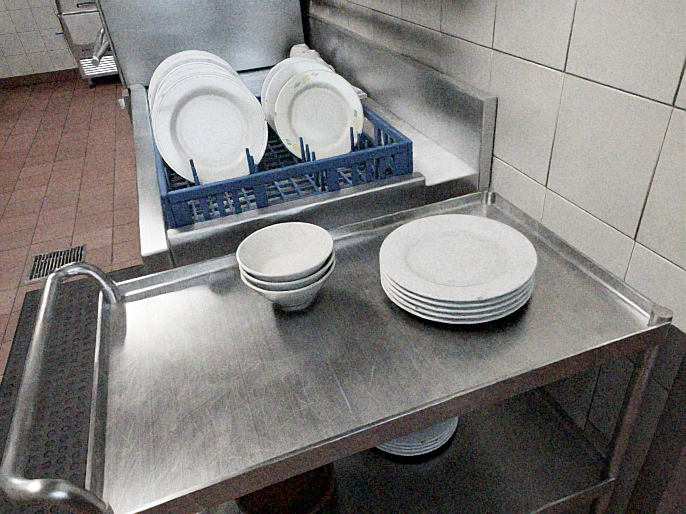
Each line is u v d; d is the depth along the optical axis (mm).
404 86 1329
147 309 856
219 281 906
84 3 5009
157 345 781
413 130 1321
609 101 767
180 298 874
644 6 679
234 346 765
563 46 826
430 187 1069
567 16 803
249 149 1156
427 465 969
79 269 826
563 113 861
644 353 747
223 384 705
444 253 830
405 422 621
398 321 781
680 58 651
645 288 793
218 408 671
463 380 677
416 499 917
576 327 741
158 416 669
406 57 1326
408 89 1311
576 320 753
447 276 779
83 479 1580
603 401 954
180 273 914
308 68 1251
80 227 2926
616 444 858
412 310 768
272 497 823
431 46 1214
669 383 798
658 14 664
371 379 690
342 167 1213
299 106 1180
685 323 742
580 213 883
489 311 738
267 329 791
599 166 816
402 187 1046
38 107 4980
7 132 4420
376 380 688
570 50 814
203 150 1134
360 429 600
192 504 564
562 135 876
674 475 847
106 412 682
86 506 519
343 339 759
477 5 1010
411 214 1021
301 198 1034
